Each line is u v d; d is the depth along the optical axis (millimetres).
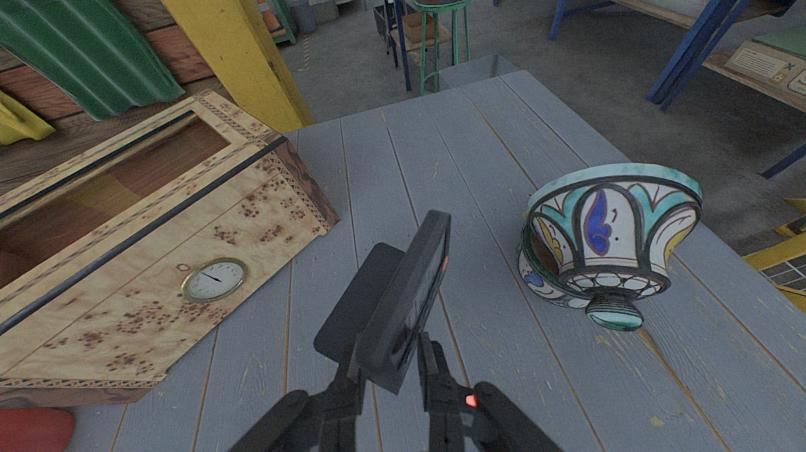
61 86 734
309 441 99
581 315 323
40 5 603
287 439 96
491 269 374
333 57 2652
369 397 303
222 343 364
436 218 157
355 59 2548
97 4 647
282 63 935
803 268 938
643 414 262
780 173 1180
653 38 2027
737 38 1873
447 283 371
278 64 882
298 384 321
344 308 191
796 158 1068
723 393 262
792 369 265
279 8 2738
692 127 1420
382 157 551
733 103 1486
